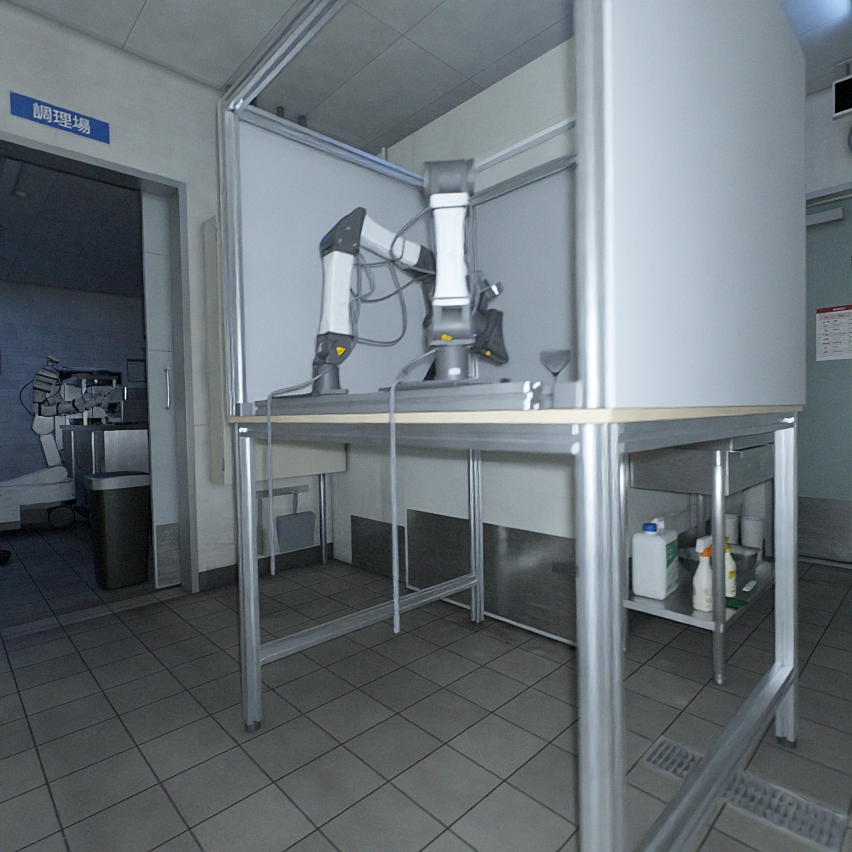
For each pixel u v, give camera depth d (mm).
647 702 1566
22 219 4371
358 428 1017
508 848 1054
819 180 2828
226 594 2592
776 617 1354
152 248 2637
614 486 657
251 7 2153
